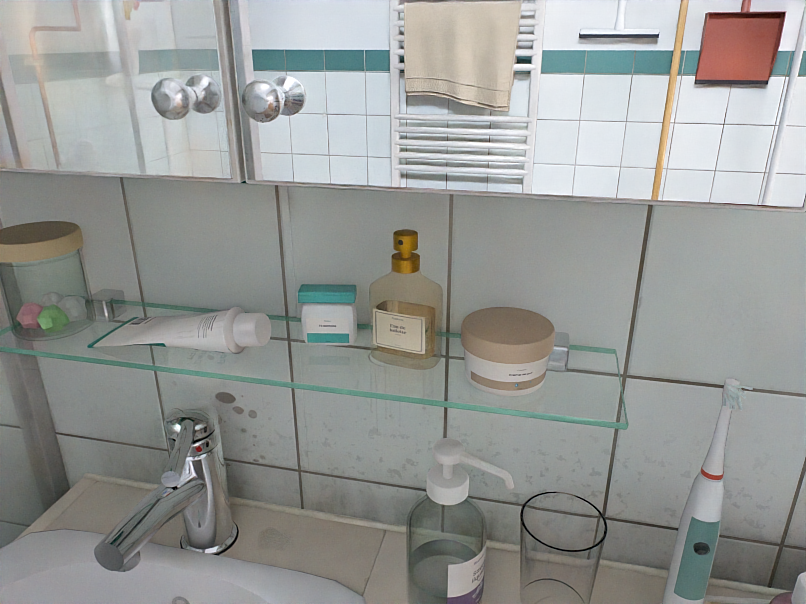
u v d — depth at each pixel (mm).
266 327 497
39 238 502
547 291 511
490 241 506
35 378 670
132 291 607
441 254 520
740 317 483
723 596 558
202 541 604
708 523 445
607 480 564
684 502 555
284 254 554
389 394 447
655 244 477
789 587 563
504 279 515
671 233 471
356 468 626
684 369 509
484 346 428
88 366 657
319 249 544
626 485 562
